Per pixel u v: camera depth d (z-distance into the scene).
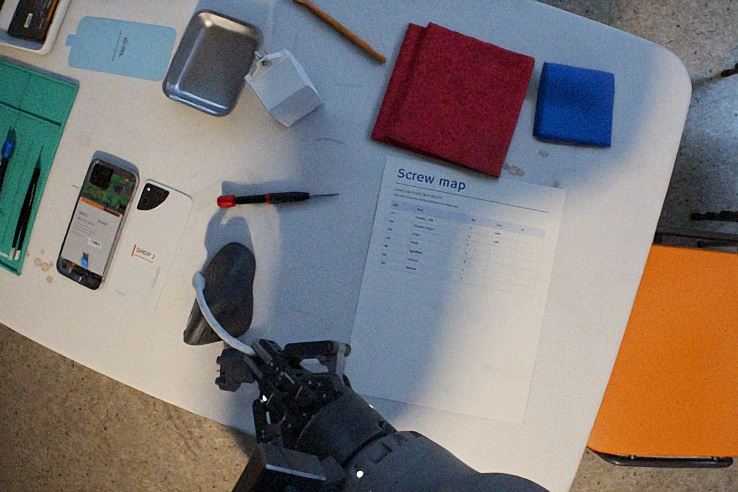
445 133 0.509
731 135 1.265
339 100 0.520
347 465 0.307
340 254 0.514
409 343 0.509
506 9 0.524
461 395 0.507
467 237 0.514
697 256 0.794
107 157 0.517
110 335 0.510
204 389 0.508
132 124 0.519
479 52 0.512
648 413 0.787
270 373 0.409
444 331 0.510
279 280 0.512
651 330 0.796
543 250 0.513
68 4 0.521
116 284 0.511
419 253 0.513
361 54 0.522
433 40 0.512
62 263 0.508
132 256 0.512
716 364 0.794
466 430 0.507
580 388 0.508
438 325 0.510
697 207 1.258
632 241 0.514
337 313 0.511
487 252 0.513
